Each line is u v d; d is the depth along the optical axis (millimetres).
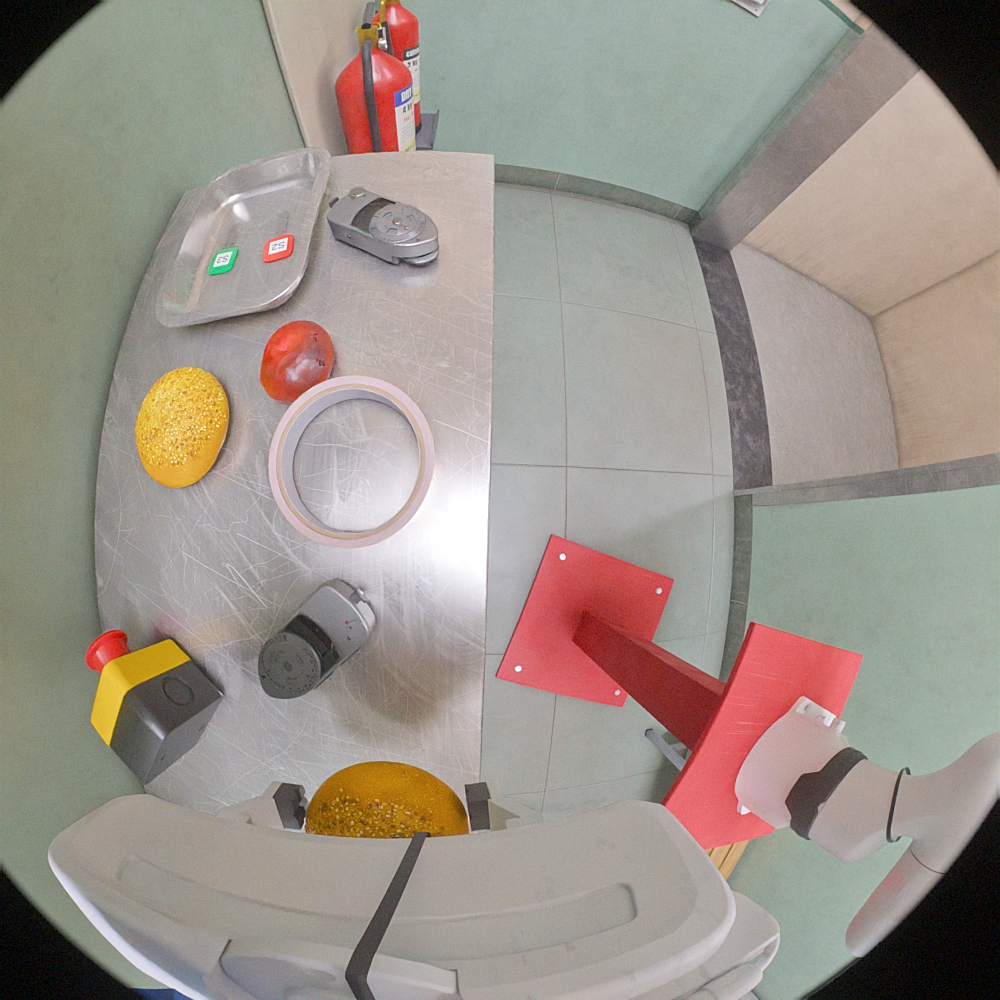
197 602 190
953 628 245
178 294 188
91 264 142
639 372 1127
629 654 714
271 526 199
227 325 206
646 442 1108
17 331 90
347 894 53
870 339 1325
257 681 189
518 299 1116
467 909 51
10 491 103
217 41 116
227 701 185
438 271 220
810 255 1126
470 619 203
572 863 65
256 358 206
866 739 389
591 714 1022
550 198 1171
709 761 296
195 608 190
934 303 760
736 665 314
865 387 1269
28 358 107
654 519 1089
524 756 994
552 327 1116
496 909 50
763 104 486
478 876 64
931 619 317
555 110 787
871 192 549
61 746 98
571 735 1011
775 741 282
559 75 639
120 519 188
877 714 389
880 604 482
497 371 1089
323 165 191
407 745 193
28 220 62
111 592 182
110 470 190
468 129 898
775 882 385
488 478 211
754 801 260
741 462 1133
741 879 520
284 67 249
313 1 181
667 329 1154
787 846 443
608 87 651
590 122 816
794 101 392
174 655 171
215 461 199
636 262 1172
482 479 210
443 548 206
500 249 1130
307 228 185
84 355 163
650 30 385
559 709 1017
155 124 130
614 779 1005
